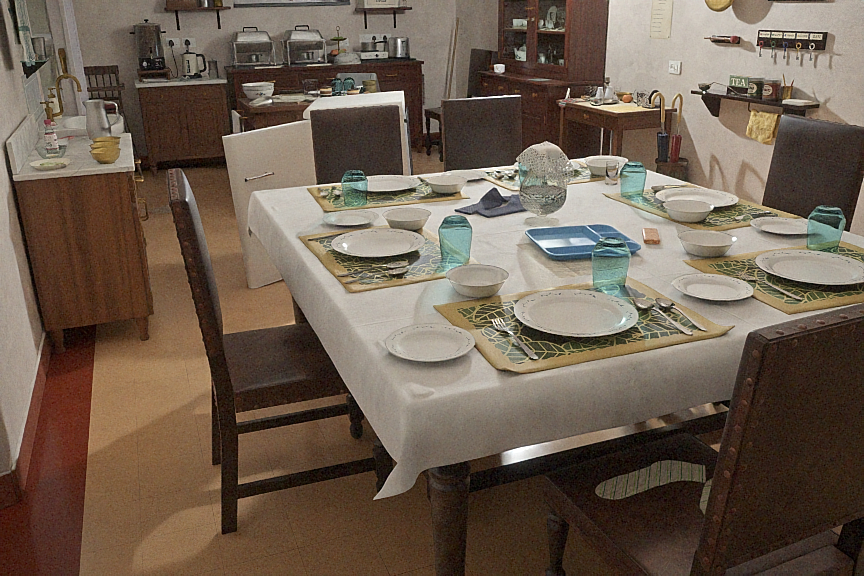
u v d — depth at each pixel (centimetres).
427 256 207.3
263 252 401.7
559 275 191.8
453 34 777.7
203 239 192.7
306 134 405.9
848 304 170.1
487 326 162.2
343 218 244.3
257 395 206.0
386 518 222.3
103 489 238.2
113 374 312.5
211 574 201.8
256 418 277.3
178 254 461.5
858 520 137.2
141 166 706.2
